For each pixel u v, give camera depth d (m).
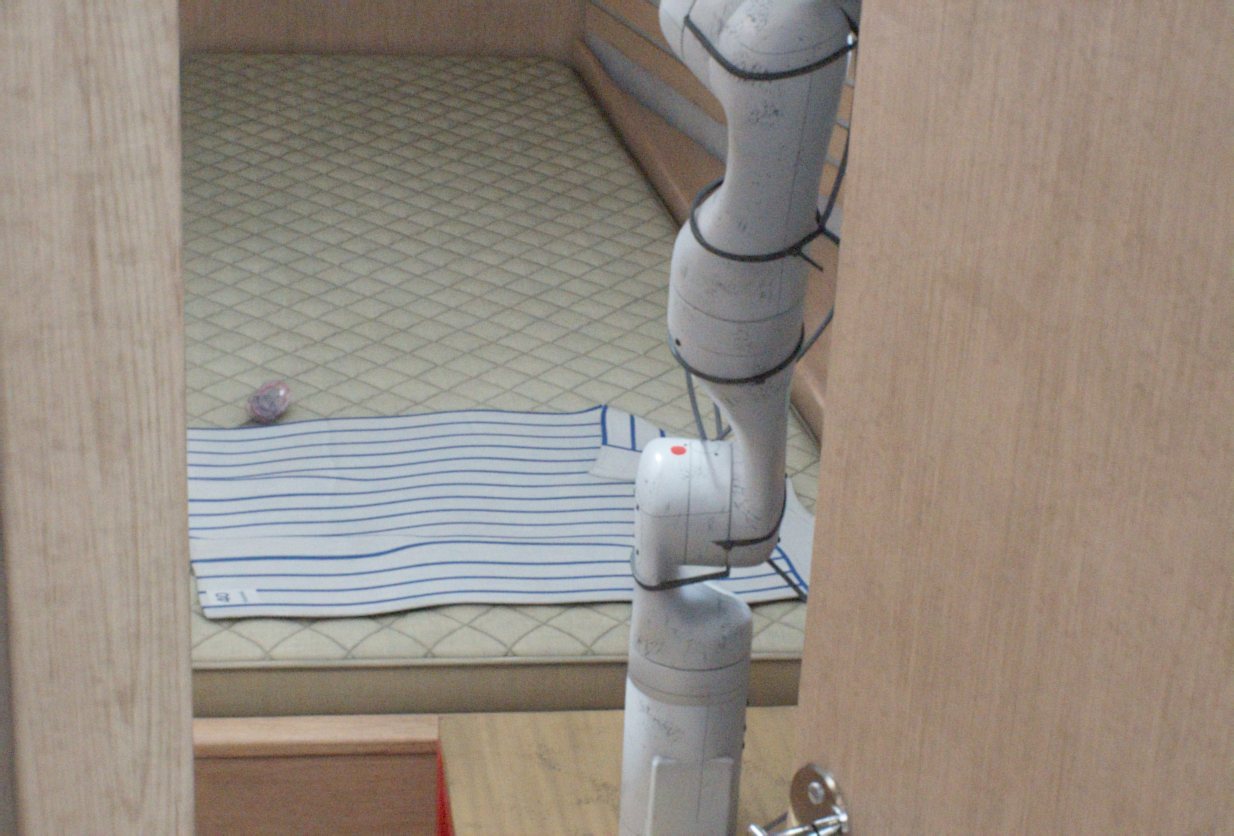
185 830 0.894
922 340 1.392
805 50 1.467
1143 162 1.198
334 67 3.828
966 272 1.344
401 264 3.029
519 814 1.948
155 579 0.852
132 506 0.840
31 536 0.840
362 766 2.145
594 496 2.437
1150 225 1.200
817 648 1.548
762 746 2.060
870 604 1.483
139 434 0.829
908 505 1.430
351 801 2.158
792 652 2.203
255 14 3.887
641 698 1.849
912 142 1.373
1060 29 1.241
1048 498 1.306
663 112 3.701
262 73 3.769
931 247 1.371
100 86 0.780
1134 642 1.258
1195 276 1.175
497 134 3.536
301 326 2.827
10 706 0.879
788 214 1.566
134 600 0.854
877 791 1.507
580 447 2.544
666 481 1.773
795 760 1.594
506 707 2.186
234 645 2.151
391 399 2.645
